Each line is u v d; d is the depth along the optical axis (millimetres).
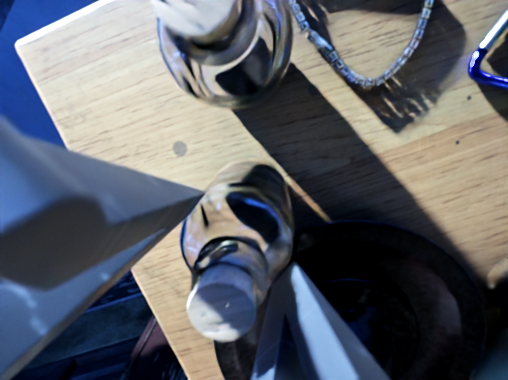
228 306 66
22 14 658
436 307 168
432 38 141
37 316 51
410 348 169
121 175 55
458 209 159
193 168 163
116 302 1188
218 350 175
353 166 157
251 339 181
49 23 659
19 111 710
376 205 162
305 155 157
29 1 651
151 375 460
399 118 150
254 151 159
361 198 161
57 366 915
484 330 161
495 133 149
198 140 159
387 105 149
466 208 159
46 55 153
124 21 147
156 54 150
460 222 161
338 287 161
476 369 168
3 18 968
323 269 168
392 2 138
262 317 178
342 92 149
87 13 147
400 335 167
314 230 153
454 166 154
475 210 159
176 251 175
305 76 148
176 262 177
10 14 660
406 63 144
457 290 158
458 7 137
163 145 161
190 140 159
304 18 138
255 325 180
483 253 164
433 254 153
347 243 158
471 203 158
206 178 164
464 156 153
